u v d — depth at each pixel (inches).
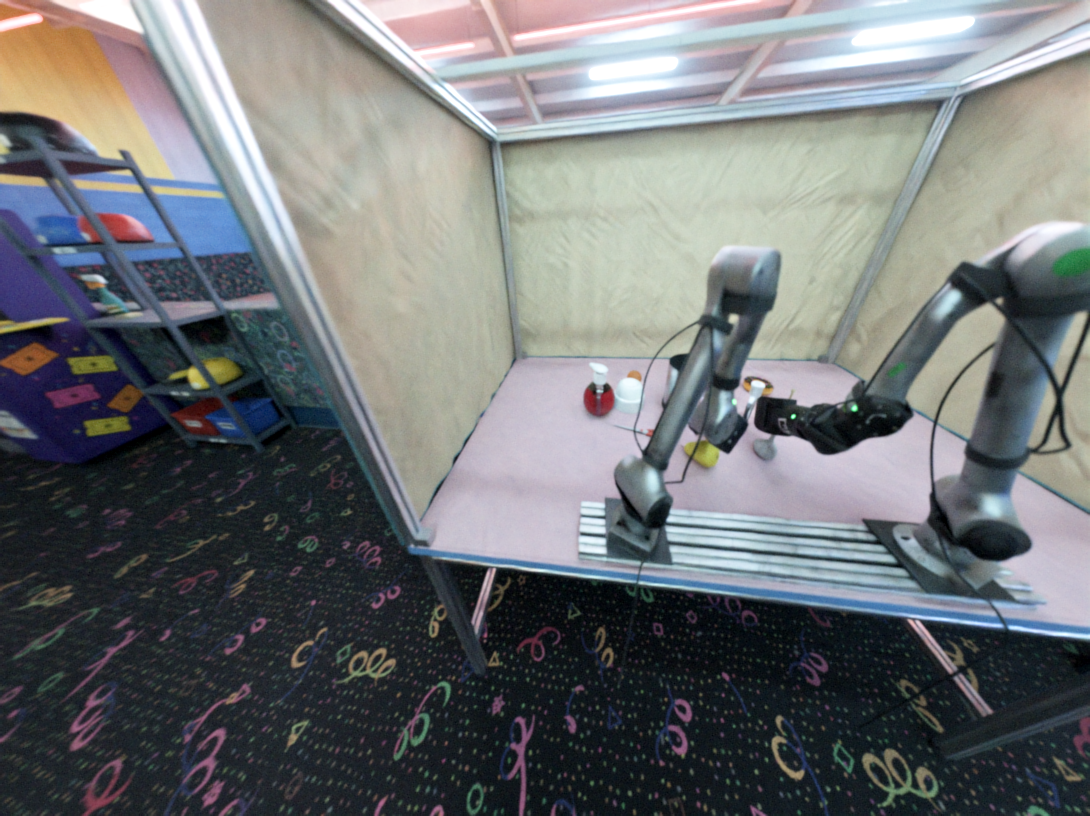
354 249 17.73
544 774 31.00
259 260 12.71
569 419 37.09
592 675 37.61
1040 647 37.95
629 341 51.42
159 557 54.69
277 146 13.22
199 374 70.57
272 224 12.03
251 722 35.37
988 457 15.38
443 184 27.58
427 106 24.72
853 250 40.41
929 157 33.95
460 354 32.15
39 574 52.89
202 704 36.95
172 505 65.49
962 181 31.28
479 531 23.94
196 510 63.94
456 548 22.75
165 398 90.64
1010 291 13.01
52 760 33.46
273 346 75.18
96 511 65.00
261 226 11.84
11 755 33.94
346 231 17.10
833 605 19.92
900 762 30.61
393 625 43.44
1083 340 12.83
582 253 45.44
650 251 43.83
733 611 42.97
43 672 40.52
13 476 76.54
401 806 29.68
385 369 20.60
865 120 33.93
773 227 40.28
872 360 40.79
